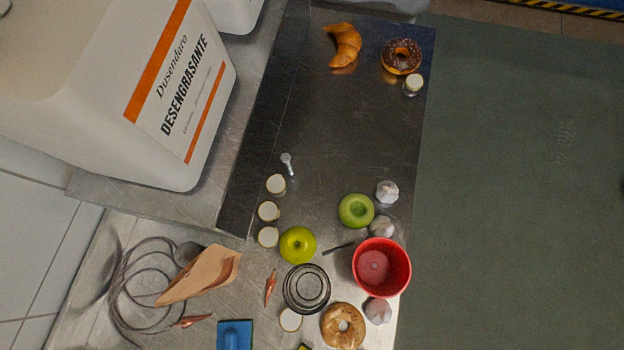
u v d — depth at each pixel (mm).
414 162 721
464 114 1709
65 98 243
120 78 284
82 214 551
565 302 1404
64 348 552
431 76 1788
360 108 767
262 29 585
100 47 261
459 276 1441
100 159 355
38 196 464
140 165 355
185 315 619
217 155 504
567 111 1714
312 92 782
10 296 453
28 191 448
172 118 375
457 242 1490
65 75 243
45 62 243
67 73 244
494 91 1756
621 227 1511
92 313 603
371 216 626
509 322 1379
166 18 329
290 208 688
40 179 462
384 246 614
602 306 1398
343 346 576
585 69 1801
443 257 1468
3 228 424
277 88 779
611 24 1905
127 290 634
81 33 255
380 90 783
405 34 839
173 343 603
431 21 1915
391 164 720
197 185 488
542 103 1730
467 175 1597
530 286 1426
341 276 642
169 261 652
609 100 1735
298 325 578
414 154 728
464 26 1902
